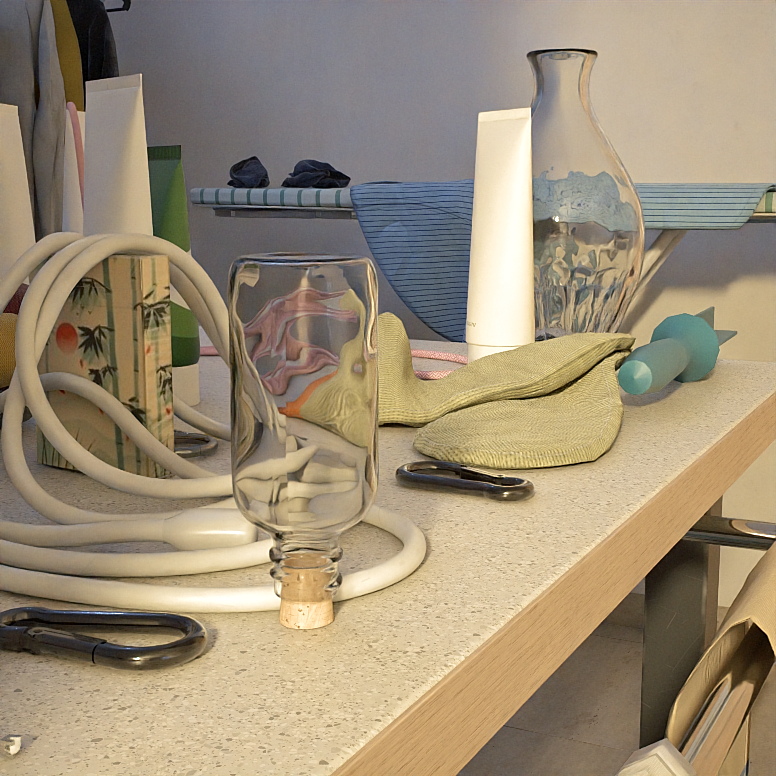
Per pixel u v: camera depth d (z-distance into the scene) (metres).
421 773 0.301
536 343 0.684
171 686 0.305
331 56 2.727
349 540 0.427
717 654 0.526
